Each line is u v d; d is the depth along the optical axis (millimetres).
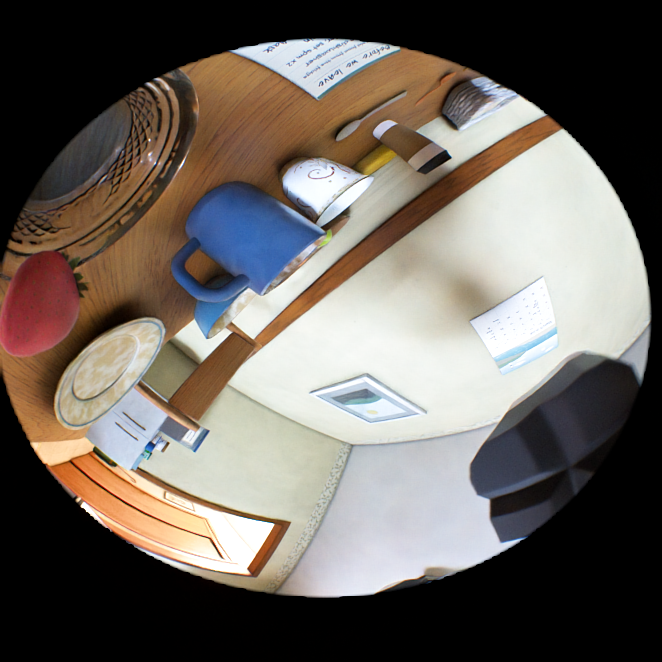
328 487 1285
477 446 838
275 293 673
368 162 260
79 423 68
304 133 107
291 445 1435
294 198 164
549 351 445
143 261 109
